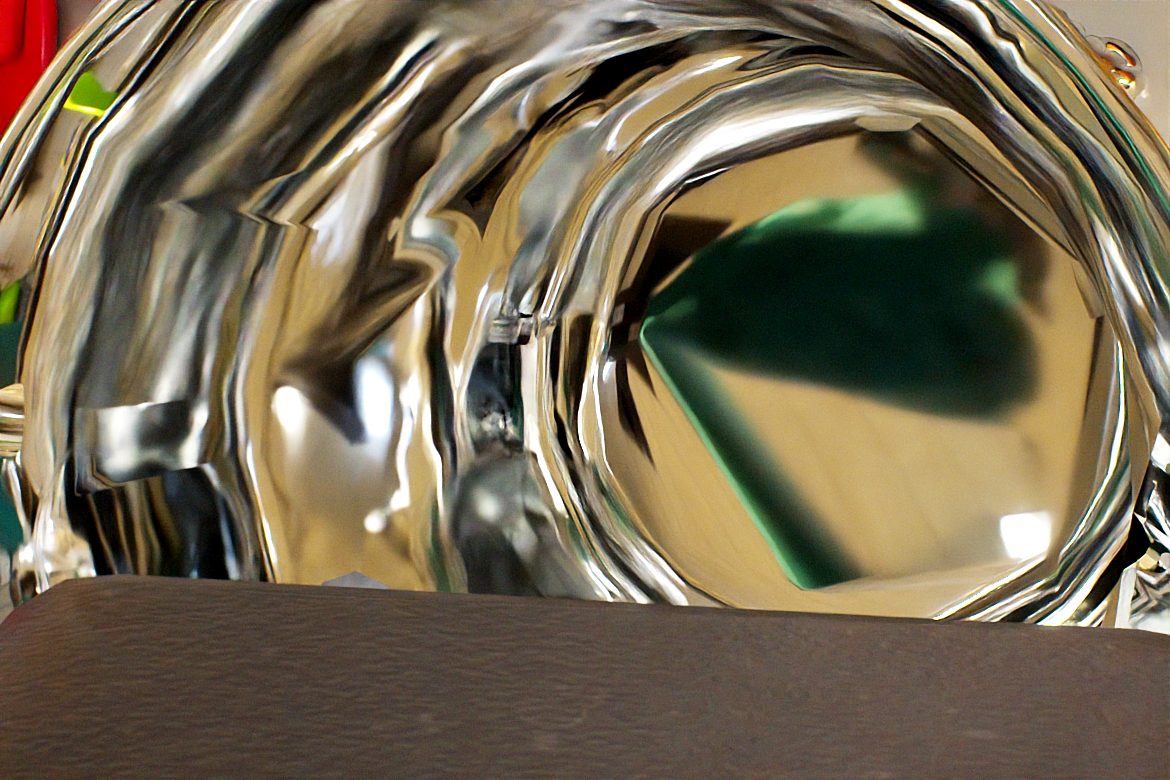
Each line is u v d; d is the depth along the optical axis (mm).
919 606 236
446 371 223
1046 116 135
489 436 234
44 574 161
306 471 189
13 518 159
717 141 236
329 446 191
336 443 193
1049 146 137
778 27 170
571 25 170
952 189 230
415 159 184
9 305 156
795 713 51
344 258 184
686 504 243
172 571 171
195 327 170
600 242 239
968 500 234
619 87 224
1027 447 231
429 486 216
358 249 187
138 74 151
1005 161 228
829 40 162
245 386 179
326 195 176
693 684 52
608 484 243
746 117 234
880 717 51
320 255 181
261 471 182
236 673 51
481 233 223
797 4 154
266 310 178
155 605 56
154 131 154
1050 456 230
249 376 179
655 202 239
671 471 243
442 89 173
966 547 234
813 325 236
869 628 57
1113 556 226
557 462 241
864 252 234
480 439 232
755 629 56
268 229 173
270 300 177
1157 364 137
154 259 162
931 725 50
